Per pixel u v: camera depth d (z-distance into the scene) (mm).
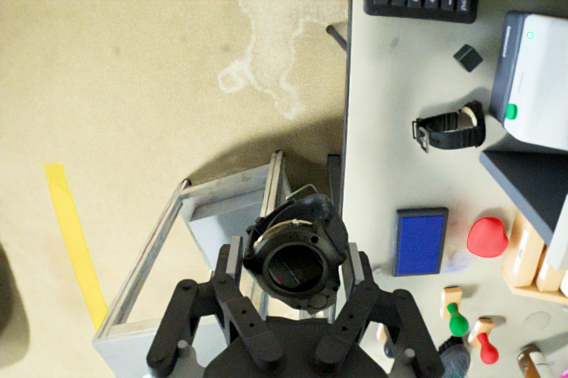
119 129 1529
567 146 404
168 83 1439
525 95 405
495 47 475
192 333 212
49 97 1472
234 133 1523
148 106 1483
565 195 427
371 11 453
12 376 2381
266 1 1296
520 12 417
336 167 1446
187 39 1363
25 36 1358
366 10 453
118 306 986
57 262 1866
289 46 1365
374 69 498
